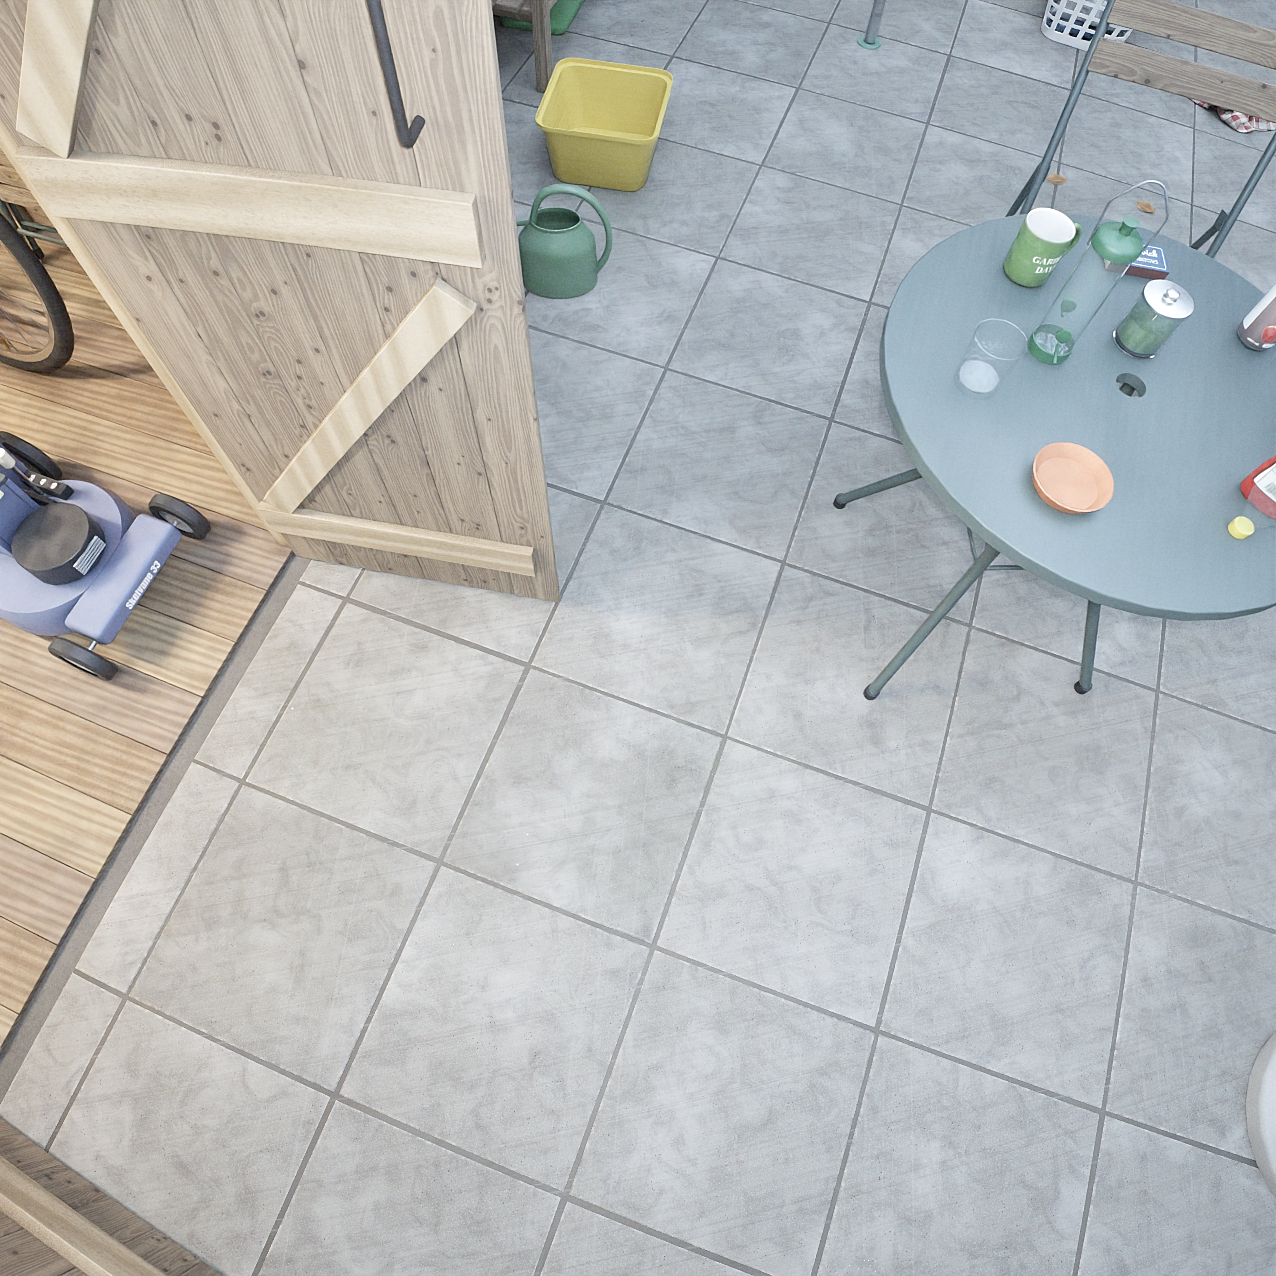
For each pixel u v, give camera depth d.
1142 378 1.226
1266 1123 1.403
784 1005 1.514
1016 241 1.256
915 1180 1.399
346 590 1.832
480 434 1.294
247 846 1.597
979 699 1.776
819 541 1.924
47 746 1.660
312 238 0.952
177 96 0.820
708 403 2.079
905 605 1.866
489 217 0.907
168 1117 1.398
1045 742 1.741
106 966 1.495
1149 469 1.155
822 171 2.470
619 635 1.809
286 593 1.837
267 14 0.726
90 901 1.552
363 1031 1.473
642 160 2.285
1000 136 2.586
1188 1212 1.382
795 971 1.540
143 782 1.638
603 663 1.781
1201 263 1.342
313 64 0.768
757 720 1.739
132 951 1.508
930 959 1.554
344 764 1.672
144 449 1.968
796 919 1.579
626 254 2.289
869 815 1.666
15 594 1.645
